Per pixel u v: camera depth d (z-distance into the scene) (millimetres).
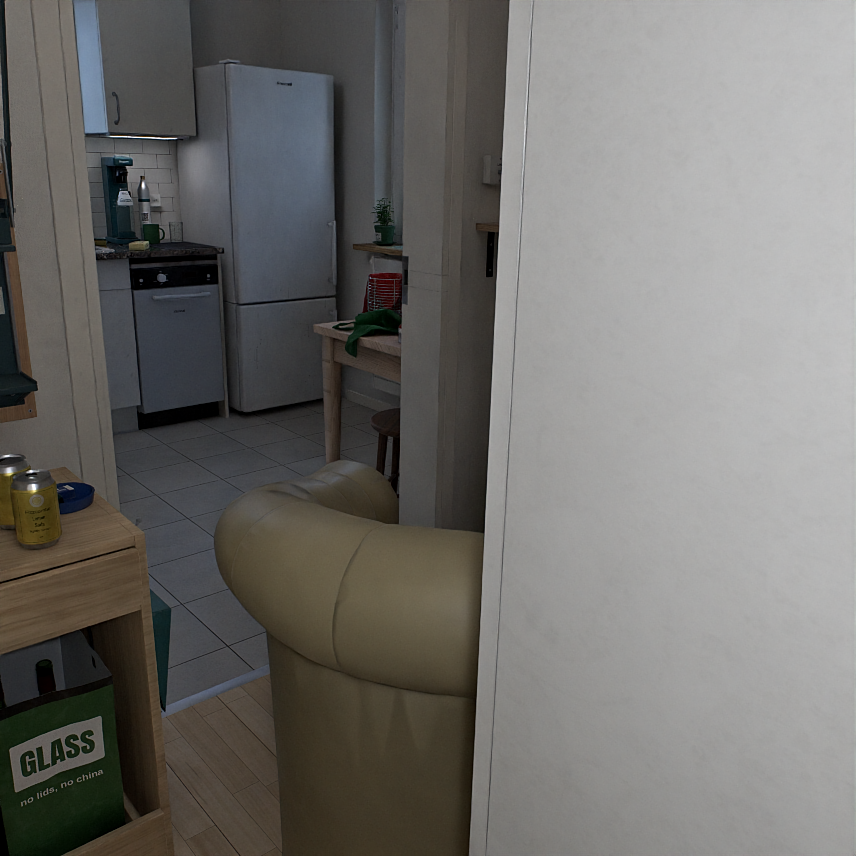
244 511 1199
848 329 339
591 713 493
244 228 4117
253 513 1168
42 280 1537
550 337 464
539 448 487
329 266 4504
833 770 380
